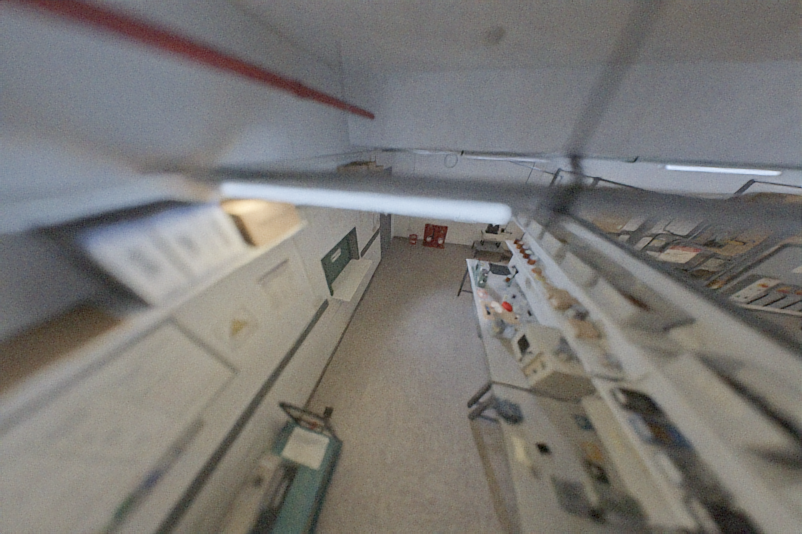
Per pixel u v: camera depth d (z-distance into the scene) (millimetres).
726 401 612
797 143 1298
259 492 951
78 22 334
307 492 1185
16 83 410
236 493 1220
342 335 2654
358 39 1078
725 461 717
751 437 558
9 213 411
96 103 516
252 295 1126
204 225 618
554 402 1344
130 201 607
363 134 1944
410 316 3045
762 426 541
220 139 833
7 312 440
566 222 1803
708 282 2152
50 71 445
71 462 557
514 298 2234
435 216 4777
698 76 1236
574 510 924
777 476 533
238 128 900
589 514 849
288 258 1378
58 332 447
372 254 3583
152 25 415
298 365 1716
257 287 1152
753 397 663
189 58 492
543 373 1294
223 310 967
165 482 818
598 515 822
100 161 539
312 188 563
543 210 447
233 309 1020
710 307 828
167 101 653
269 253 1203
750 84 1203
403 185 492
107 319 484
